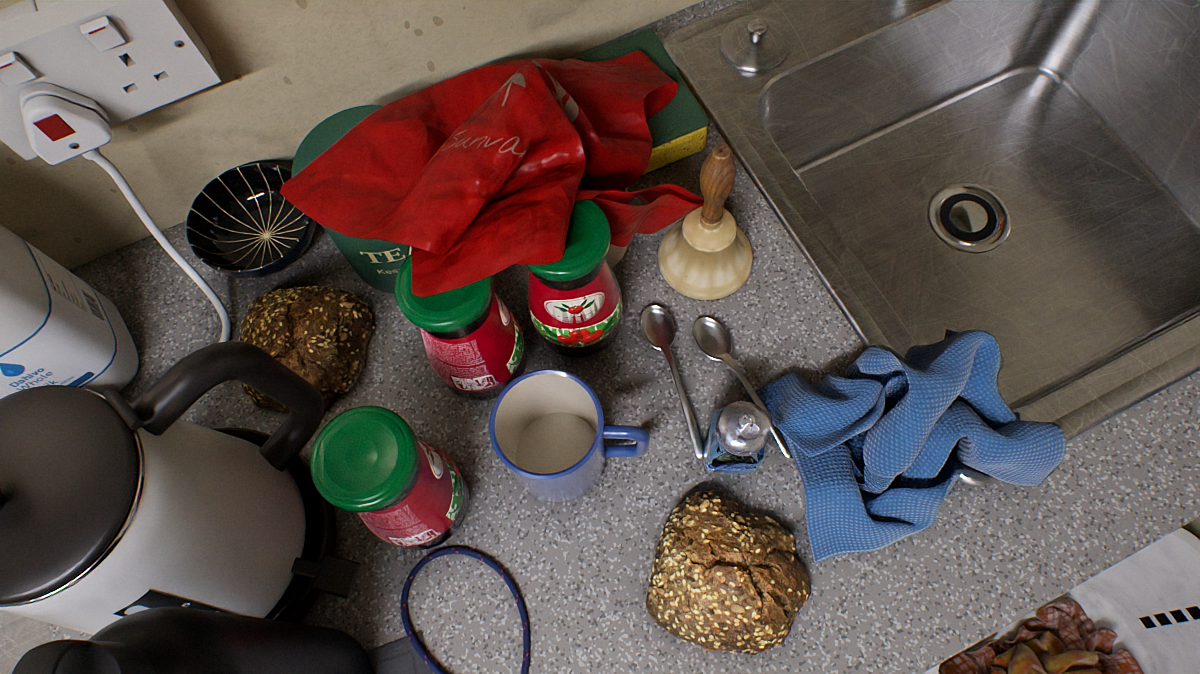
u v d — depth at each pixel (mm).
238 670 393
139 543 439
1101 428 629
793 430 599
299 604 589
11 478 425
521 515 628
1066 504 609
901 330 667
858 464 624
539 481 552
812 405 597
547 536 620
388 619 603
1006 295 859
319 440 497
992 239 884
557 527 623
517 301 698
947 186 912
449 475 572
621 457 617
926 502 570
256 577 544
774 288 690
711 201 600
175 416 466
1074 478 616
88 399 446
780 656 579
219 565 505
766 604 560
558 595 603
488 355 589
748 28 765
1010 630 1411
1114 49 883
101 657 337
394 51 694
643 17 800
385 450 492
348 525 632
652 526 619
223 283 721
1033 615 1418
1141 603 1353
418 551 621
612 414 655
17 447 433
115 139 642
